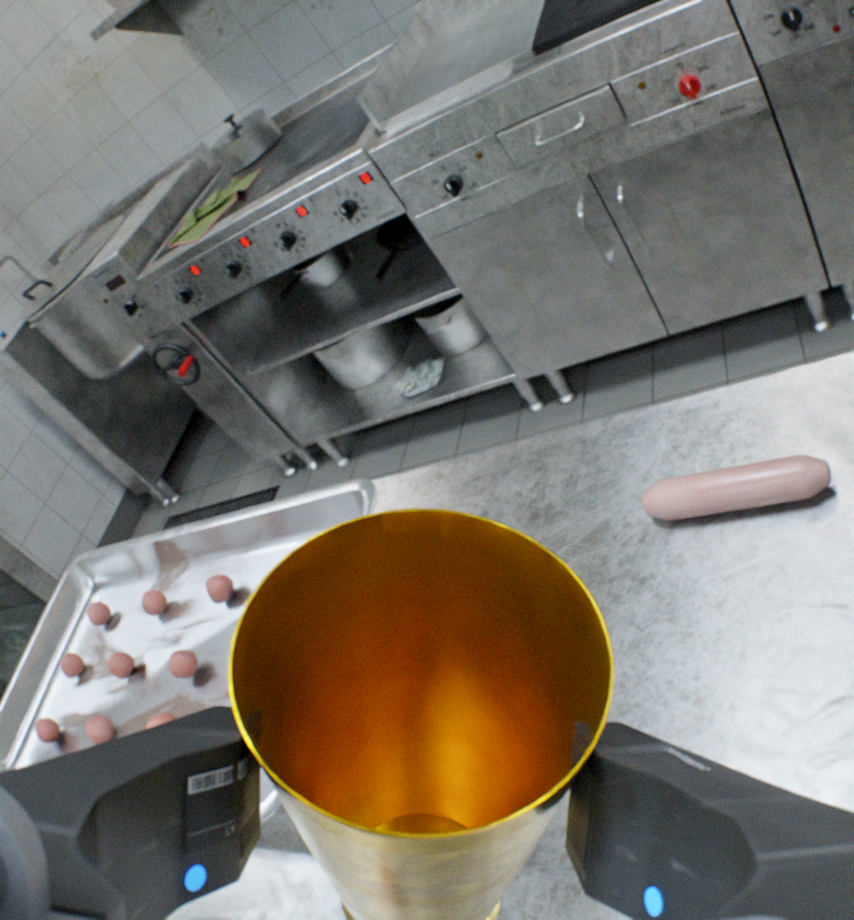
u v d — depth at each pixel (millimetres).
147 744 112
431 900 141
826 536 462
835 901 66
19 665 871
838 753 371
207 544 841
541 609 156
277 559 781
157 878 101
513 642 168
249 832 125
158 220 2217
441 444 2339
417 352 2423
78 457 2984
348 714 189
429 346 2406
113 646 851
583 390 2137
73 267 2326
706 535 518
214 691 699
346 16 2109
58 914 60
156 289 2046
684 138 1456
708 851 94
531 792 181
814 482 469
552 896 408
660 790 107
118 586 937
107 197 2774
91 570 964
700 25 1268
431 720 202
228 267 1908
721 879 90
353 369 2414
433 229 1741
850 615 419
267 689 149
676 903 99
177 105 2430
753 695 424
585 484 615
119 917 64
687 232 1615
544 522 613
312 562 152
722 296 1715
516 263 1776
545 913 403
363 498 713
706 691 443
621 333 1860
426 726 204
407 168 1635
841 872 72
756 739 405
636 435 618
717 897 91
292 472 2695
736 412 573
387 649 180
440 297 1959
